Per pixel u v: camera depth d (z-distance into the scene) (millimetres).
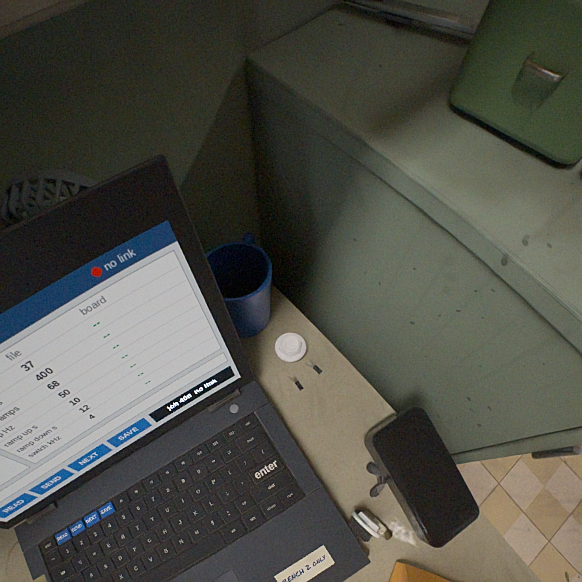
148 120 237
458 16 237
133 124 232
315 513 314
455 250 218
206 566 301
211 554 307
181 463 328
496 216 191
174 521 313
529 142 198
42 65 180
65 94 195
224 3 213
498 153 207
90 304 190
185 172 298
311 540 307
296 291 500
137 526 312
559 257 182
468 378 301
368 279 332
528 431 272
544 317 190
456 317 263
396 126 215
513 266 186
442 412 382
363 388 368
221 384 321
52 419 236
